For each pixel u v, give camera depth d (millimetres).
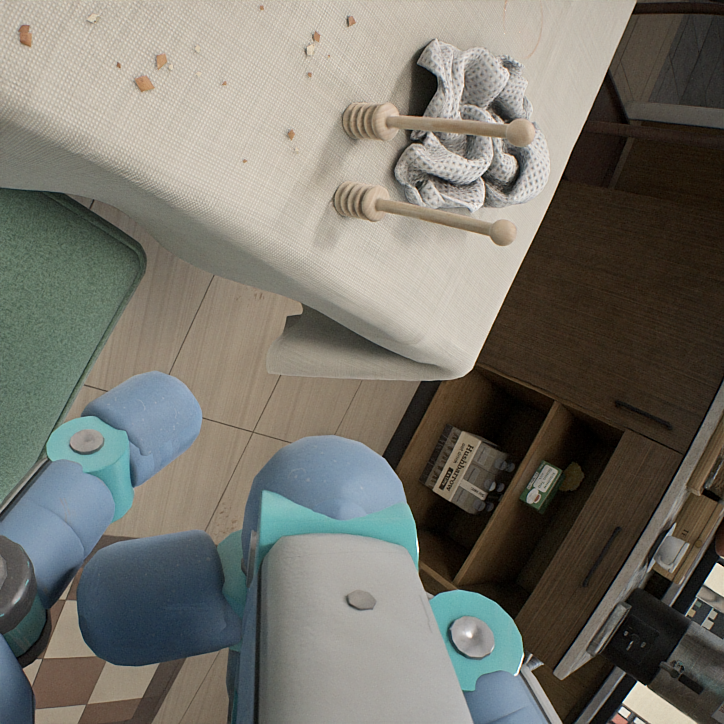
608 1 361
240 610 67
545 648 1238
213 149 243
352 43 257
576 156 1532
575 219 1380
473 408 1793
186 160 238
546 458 1486
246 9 219
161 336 1134
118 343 1084
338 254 315
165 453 94
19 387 515
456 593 69
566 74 369
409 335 391
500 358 1489
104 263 510
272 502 51
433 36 283
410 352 429
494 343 1510
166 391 95
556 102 376
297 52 243
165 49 209
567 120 393
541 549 1801
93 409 91
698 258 1125
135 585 66
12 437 532
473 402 1776
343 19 247
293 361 557
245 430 1393
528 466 1422
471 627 64
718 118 1552
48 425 553
